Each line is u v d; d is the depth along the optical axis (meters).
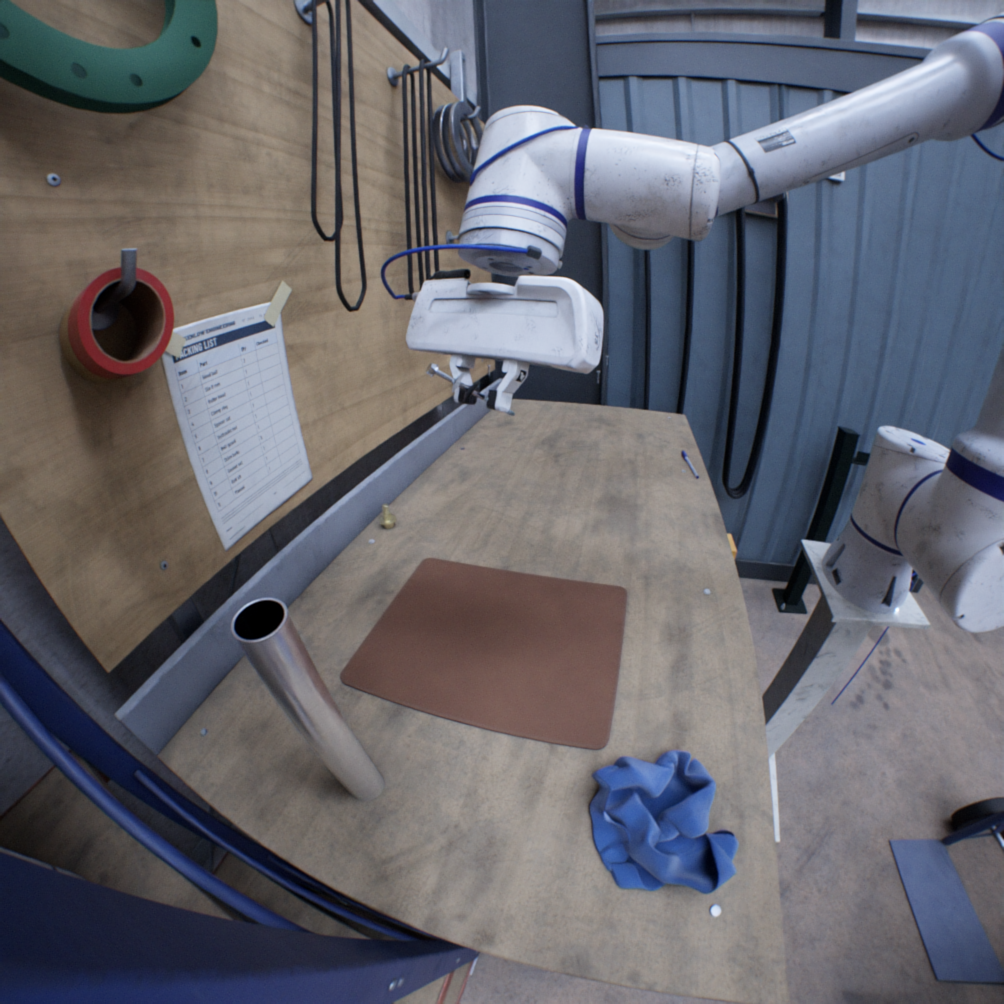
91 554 0.271
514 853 0.269
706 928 0.179
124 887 0.155
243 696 0.414
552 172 0.268
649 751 0.354
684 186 0.239
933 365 1.034
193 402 0.386
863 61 0.603
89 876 0.152
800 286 1.168
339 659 0.486
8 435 0.181
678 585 0.586
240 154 0.326
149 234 0.263
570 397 1.621
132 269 0.204
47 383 0.207
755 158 0.276
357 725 0.398
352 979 0.104
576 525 0.752
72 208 0.181
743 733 0.347
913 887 0.477
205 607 0.671
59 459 0.231
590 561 0.656
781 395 1.419
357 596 0.598
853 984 0.365
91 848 0.171
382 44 0.460
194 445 0.399
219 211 0.336
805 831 0.727
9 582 0.290
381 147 0.584
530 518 0.781
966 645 1.093
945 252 0.807
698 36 0.760
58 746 0.127
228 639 0.448
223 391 0.427
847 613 0.482
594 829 0.281
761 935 0.162
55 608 0.355
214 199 0.322
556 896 0.228
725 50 0.762
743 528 1.754
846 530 0.542
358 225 0.500
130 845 0.185
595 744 0.368
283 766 0.337
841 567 0.527
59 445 0.229
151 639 0.533
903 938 0.399
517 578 0.623
